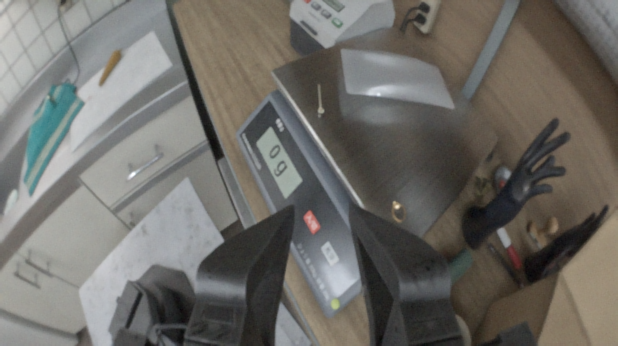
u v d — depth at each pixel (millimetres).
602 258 148
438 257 72
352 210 134
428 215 290
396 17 623
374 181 305
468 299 349
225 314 68
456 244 393
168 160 646
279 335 432
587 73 224
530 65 342
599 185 252
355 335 323
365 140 332
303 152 358
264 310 102
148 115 499
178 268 465
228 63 553
